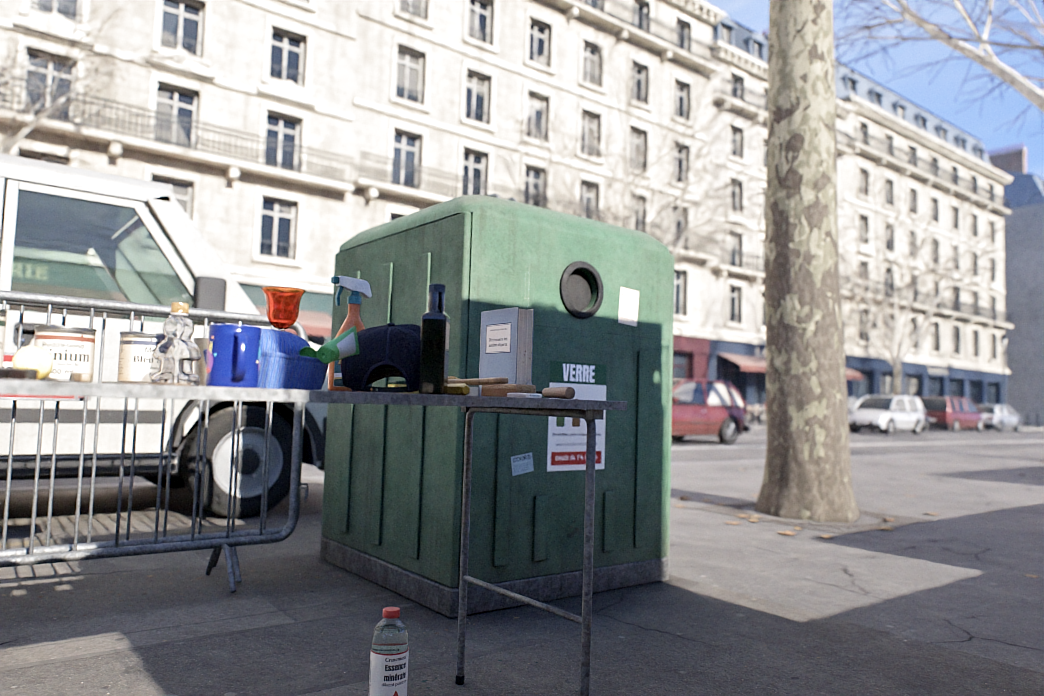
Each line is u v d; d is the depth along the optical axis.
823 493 5.141
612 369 3.081
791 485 5.238
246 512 4.456
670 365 3.299
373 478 3.087
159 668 2.034
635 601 2.883
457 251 2.694
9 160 3.791
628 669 2.143
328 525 3.402
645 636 2.453
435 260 2.812
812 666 2.218
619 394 3.101
